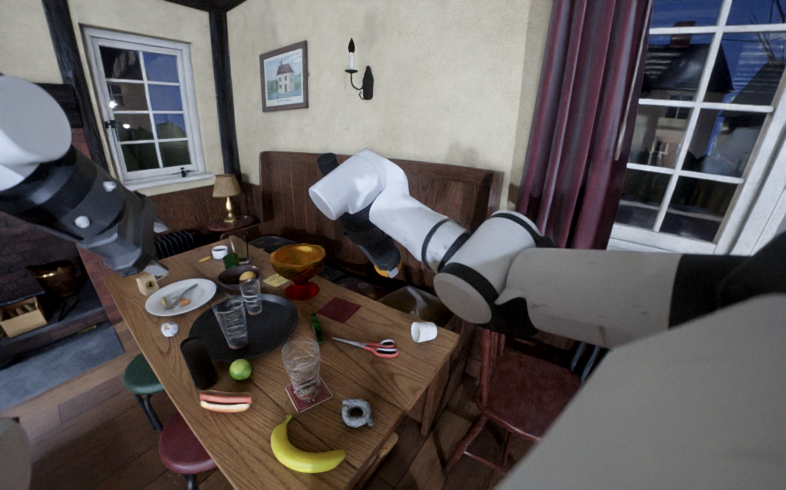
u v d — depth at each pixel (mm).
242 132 2211
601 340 207
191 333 803
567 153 969
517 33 960
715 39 704
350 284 1658
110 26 1441
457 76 1148
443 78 1185
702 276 149
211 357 733
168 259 1313
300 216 1999
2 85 146
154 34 1643
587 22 796
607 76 816
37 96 170
